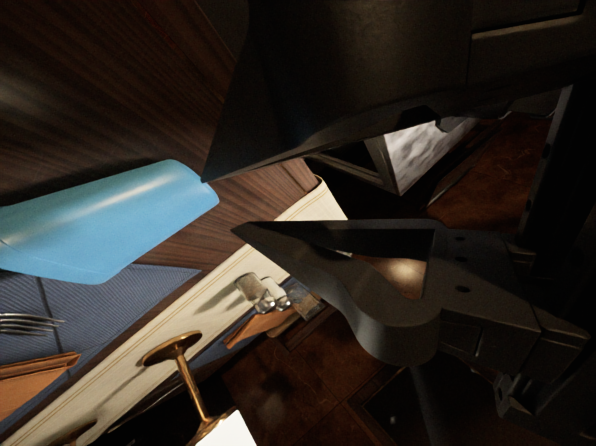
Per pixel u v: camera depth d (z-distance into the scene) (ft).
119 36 0.313
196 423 2.962
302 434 3.081
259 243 0.225
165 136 0.442
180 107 0.422
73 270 0.337
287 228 0.252
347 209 4.713
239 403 3.564
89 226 0.326
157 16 0.322
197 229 0.685
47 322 0.577
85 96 0.334
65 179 0.391
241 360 3.901
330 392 3.208
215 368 2.314
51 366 0.663
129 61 0.337
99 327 0.717
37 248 0.295
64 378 0.787
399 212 4.248
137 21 0.314
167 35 0.342
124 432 2.689
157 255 0.658
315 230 0.241
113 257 0.374
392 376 2.983
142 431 2.617
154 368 1.267
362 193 4.783
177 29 0.344
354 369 3.244
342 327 3.587
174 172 0.397
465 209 3.833
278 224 0.269
